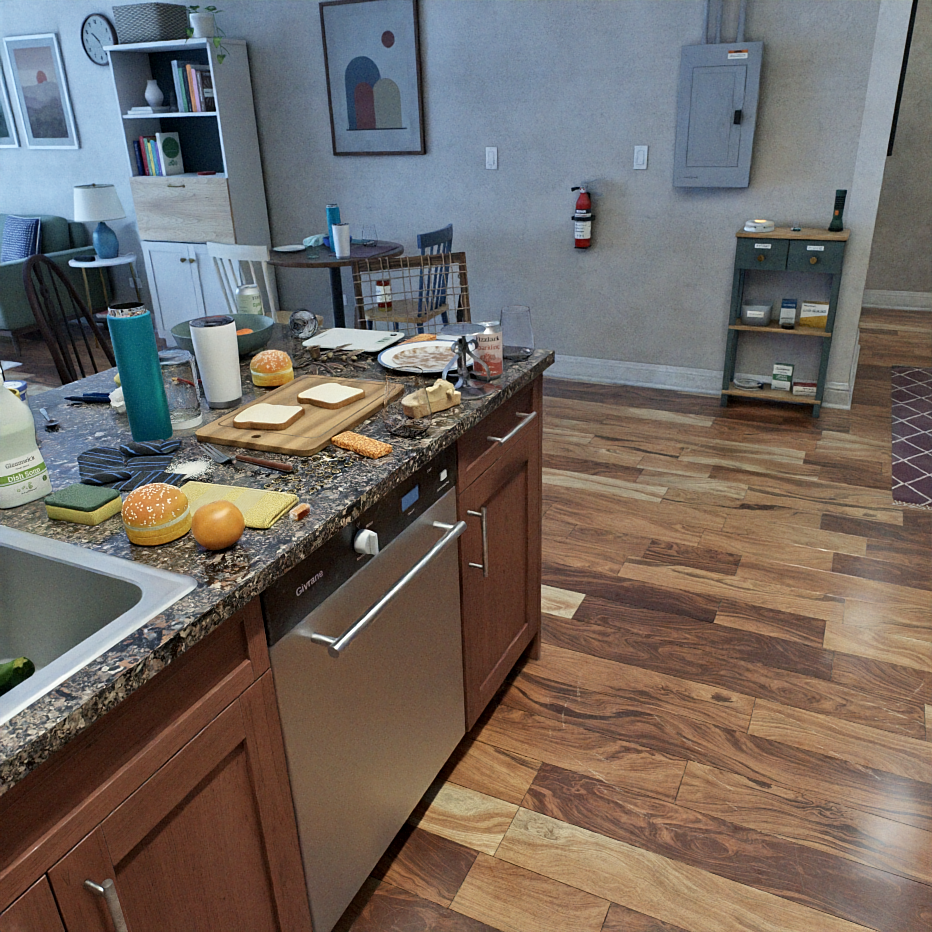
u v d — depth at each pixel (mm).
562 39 4070
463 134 4479
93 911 935
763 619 2495
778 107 3773
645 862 1713
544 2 4041
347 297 5225
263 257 3903
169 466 1406
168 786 1017
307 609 1234
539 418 2041
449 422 1559
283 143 4998
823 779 1906
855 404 4189
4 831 820
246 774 1174
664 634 2441
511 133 4361
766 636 2416
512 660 2141
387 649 1498
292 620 1203
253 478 1349
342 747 1403
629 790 1893
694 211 4107
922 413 4035
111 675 884
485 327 1740
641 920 1593
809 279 3994
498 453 1832
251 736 1157
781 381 4139
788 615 2510
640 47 3930
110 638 940
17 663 1041
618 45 3969
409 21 4353
